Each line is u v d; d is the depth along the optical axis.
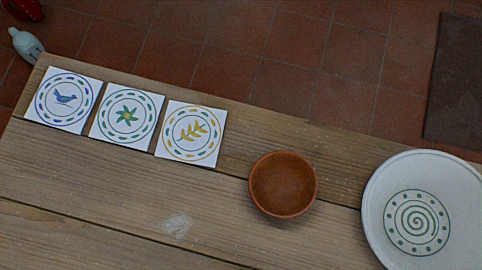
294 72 1.833
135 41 1.872
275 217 0.826
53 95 0.958
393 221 0.879
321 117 1.771
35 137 0.936
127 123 0.939
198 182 0.909
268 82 1.817
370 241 0.791
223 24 1.902
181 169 0.917
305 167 0.849
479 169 0.923
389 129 1.758
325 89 1.810
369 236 0.793
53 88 0.963
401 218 0.881
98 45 1.864
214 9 1.925
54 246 0.866
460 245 0.842
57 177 0.909
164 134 0.932
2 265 0.854
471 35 1.887
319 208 0.894
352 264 0.861
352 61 1.851
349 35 1.890
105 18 1.905
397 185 0.884
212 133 0.934
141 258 0.860
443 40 1.875
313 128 0.948
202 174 0.914
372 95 1.804
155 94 0.961
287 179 0.875
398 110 1.784
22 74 1.818
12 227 0.877
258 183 0.861
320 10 1.928
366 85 1.817
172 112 0.948
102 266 0.855
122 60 1.843
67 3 1.927
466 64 1.845
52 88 0.963
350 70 1.838
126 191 0.901
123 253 0.863
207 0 1.939
